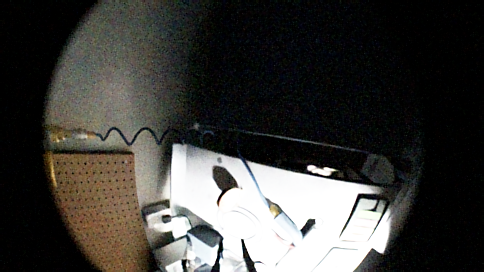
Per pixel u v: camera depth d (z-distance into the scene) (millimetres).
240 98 338
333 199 241
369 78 170
